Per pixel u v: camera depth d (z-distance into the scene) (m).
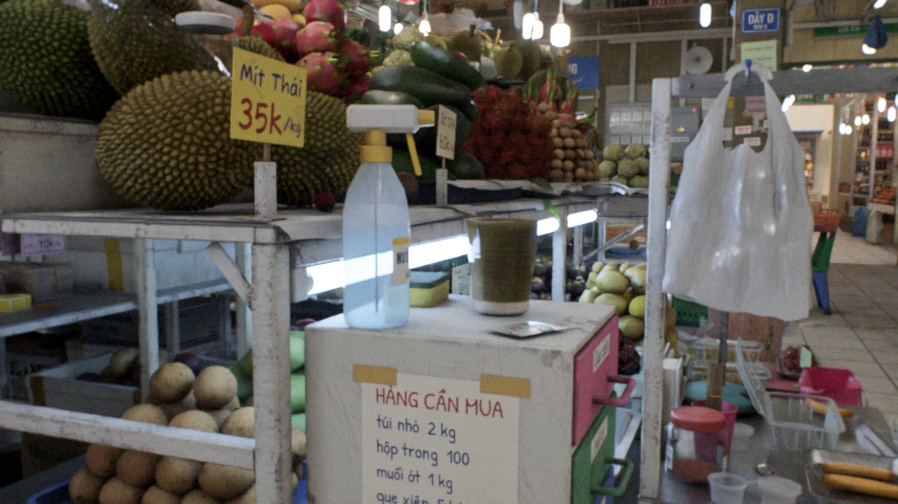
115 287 1.797
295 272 0.795
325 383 0.787
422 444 0.753
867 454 1.130
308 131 1.006
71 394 1.924
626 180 3.360
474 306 0.868
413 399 0.752
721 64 8.385
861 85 0.887
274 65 0.763
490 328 0.764
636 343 1.651
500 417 0.720
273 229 0.750
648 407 1.015
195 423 0.948
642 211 3.334
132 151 0.820
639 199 3.332
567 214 2.031
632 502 1.060
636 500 1.067
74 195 0.976
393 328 0.783
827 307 5.045
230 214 0.900
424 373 0.745
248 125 0.733
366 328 0.781
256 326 0.767
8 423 0.910
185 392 1.030
